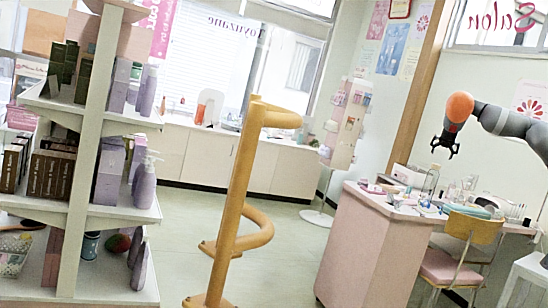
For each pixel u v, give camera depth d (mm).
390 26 4158
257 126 1900
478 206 2587
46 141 1542
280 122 2008
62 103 1326
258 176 4111
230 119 4184
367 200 2143
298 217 3953
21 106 3236
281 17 4334
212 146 3866
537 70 2643
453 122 2037
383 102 4077
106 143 1532
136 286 1603
